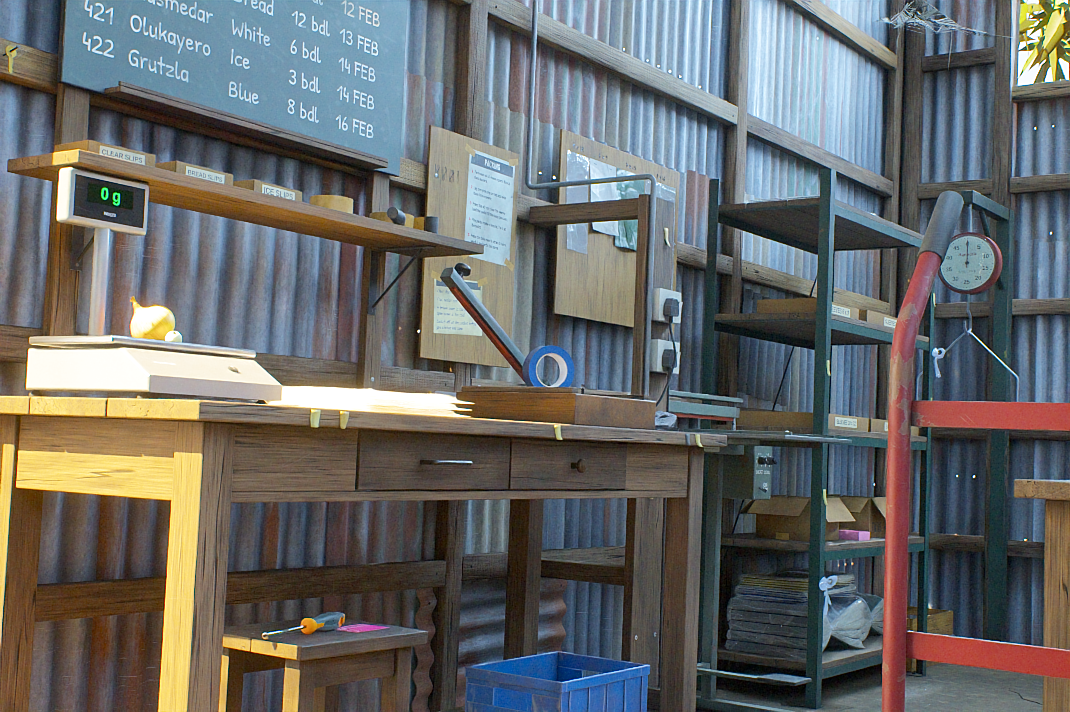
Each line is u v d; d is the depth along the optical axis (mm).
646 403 3279
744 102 5171
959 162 6379
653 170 4608
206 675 2189
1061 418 1595
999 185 6195
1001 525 5861
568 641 4316
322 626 2484
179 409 2150
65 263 2731
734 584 5243
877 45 6231
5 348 2655
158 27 2899
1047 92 6104
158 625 3030
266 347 3282
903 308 1727
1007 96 6205
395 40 3505
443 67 3845
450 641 3752
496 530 4018
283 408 2269
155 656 3025
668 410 3760
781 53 5574
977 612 6166
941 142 6434
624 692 3155
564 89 4308
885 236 5177
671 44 4863
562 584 4241
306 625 2455
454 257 3748
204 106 2934
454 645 3767
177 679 2175
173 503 2212
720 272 5025
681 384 4915
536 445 2928
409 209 3711
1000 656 1615
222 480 2215
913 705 4589
